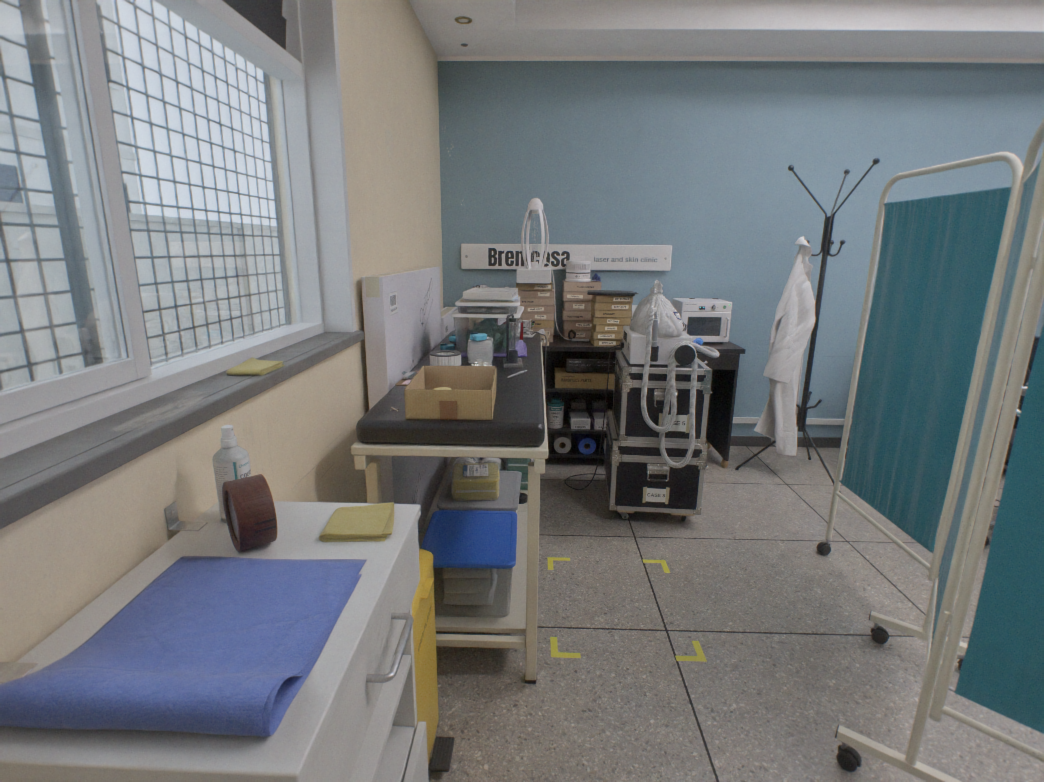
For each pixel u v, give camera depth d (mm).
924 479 1861
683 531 2674
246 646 653
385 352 1939
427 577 1365
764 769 1442
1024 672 1138
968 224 1688
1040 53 3127
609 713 1616
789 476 3339
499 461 2783
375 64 2067
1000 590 1149
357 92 1867
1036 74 3236
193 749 521
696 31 2898
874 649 1883
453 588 1801
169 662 620
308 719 557
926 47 3071
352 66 1812
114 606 728
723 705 1647
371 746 884
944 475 1776
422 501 2622
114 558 810
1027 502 1094
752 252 3541
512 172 3469
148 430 841
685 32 2914
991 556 1151
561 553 2472
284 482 1367
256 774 499
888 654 1859
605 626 1993
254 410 1214
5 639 640
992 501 1131
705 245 3540
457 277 3640
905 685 1725
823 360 3697
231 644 656
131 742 528
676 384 2543
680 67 3292
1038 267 1022
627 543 2561
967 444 1654
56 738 530
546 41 3062
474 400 1495
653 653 1860
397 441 1500
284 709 565
